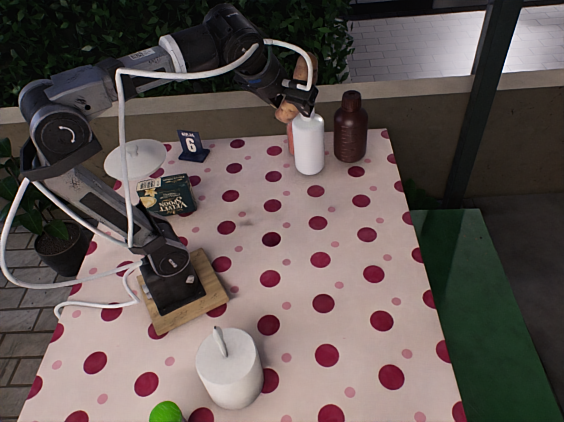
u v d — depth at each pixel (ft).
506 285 3.696
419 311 2.503
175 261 2.322
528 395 3.063
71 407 2.277
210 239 3.021
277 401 2.212
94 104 1.659
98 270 2.908
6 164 4.980
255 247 2.938
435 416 2.102
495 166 5.987
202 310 2.575
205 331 2.524
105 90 1.654
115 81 1.657
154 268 2.271
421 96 5.203
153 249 2.179
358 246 2.872
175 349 2.460
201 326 2.549
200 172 3.541
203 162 3.630
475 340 3.377
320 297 2.622
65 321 2.649
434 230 4.183
